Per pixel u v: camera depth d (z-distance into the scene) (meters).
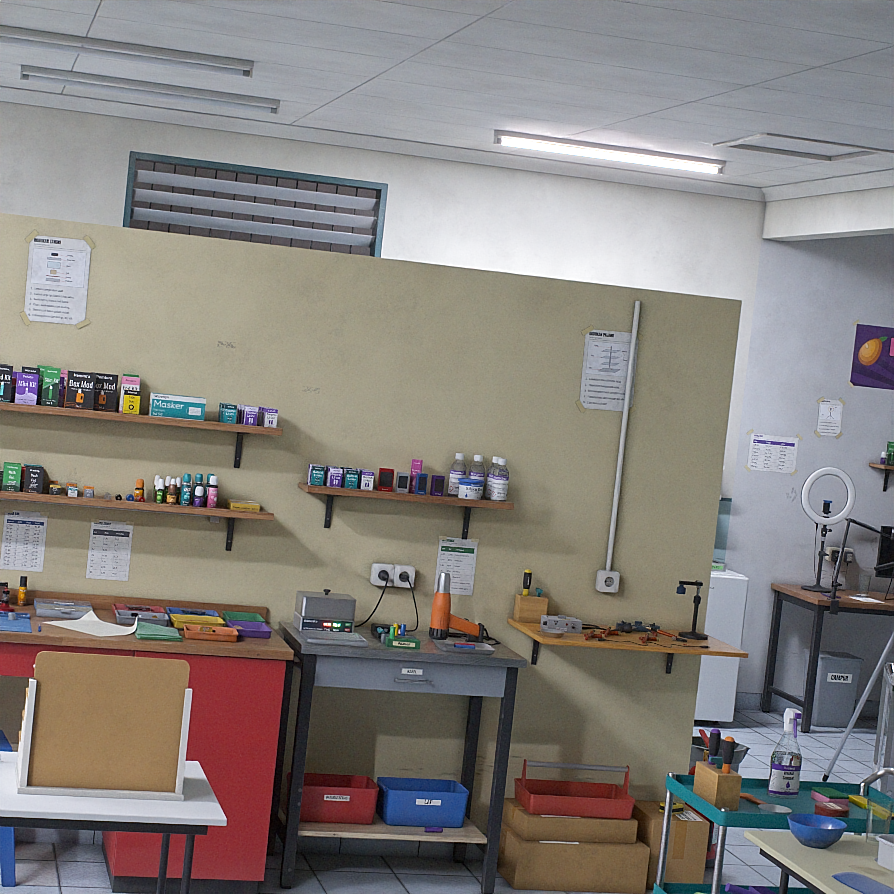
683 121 8.453
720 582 10.436
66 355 6.738
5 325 6.680
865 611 10.676
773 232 10.853
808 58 6.503
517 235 10.662
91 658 4.667
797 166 9.698
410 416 7.050
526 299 7.122
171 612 6.845
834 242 11.118
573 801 6.981
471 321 7.078
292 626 6.890
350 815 6.761
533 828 6.918
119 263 6.758
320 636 6.707
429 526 7.098
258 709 6.346
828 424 11.192
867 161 9.181
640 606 7.321
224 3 6.647
